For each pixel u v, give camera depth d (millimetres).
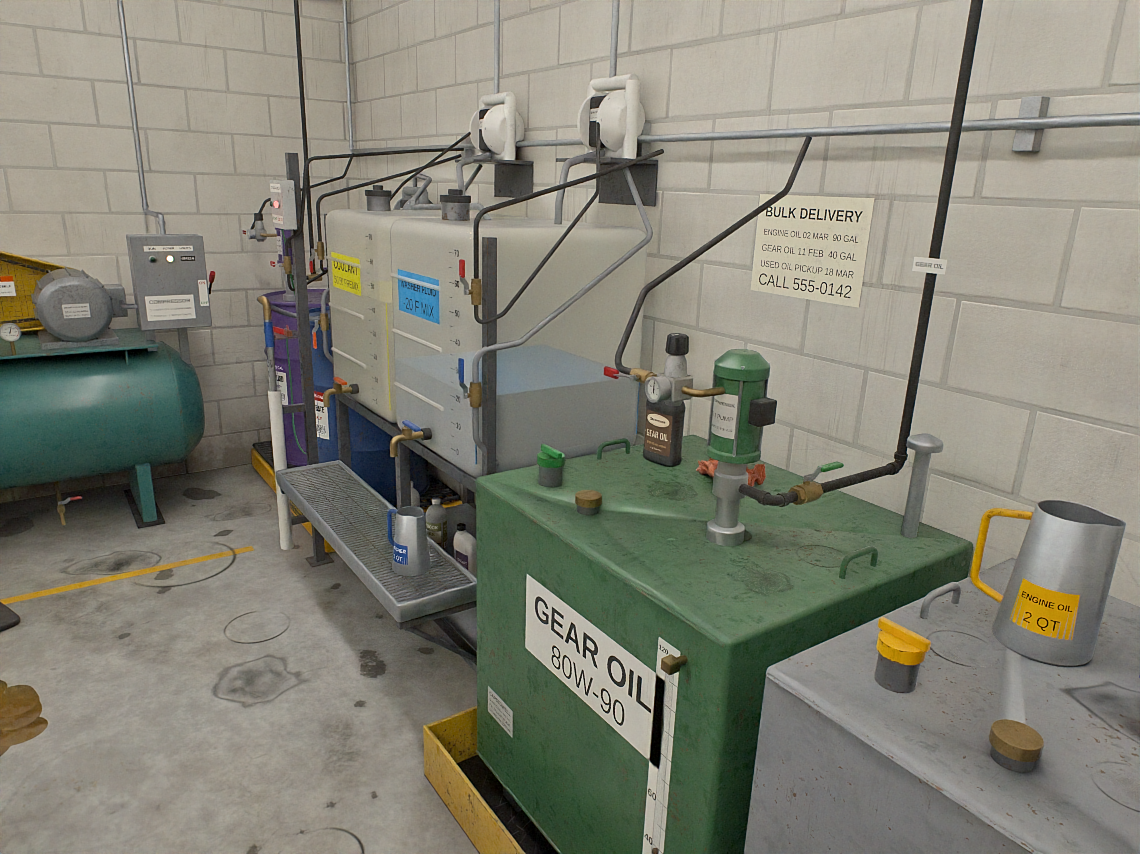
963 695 1192
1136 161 1434
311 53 4264
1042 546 1264
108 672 2689
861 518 1830
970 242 1705
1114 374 1514
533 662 1895
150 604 3119
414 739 2416
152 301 3577
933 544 1706
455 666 2787
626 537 1690
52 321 3414
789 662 1261
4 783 2190
